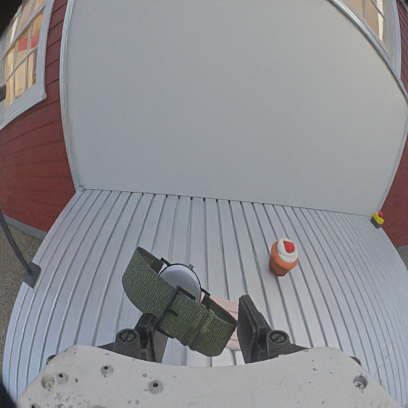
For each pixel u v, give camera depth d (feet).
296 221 1.773
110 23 0.766
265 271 1.234
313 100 1.292
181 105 1.314
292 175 1.752
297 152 1.603
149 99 1.249
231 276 1.170
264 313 0.976
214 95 1.289
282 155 1.620
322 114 1.363
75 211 1.338
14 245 0.488
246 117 1.406
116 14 0.730
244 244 1.419
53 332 0.520
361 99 1.193
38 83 1.141
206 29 0.964
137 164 1.568
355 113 1.304
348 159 1.643
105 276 0.966
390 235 4.057
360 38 0.755
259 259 1.317
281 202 1.946
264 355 0.200
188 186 1.754
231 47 1.061
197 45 1.039
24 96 1.246
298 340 0.827
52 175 2.216
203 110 1.355
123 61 1.014
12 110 1.188
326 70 1.100
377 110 1.215
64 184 2.383
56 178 2.293
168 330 0.251
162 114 1.338
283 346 0.184
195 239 1.383
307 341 0.815
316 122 1.416
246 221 1.684
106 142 1.393
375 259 1.420
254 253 1.399
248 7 0.843
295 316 0.959
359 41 0.785
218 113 1.377
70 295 0.762
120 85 1.129
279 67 1.146
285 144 1.555
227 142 1.529
